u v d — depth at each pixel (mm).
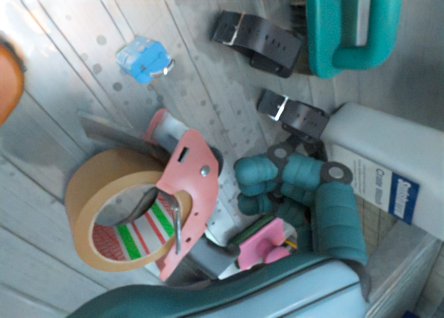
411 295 716
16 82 155
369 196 389
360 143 354
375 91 452
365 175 365
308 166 108
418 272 604
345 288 71
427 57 366
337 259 77
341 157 385
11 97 156
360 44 378
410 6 344
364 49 260
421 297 841
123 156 228
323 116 306
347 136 369
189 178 230
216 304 68
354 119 382
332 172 105
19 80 156
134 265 244
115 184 201
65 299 293
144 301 65
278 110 295
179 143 210
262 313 66
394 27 234
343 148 368
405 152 318
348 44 300
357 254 82
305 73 322
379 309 518
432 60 363
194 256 306
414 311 944
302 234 125
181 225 256
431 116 416
